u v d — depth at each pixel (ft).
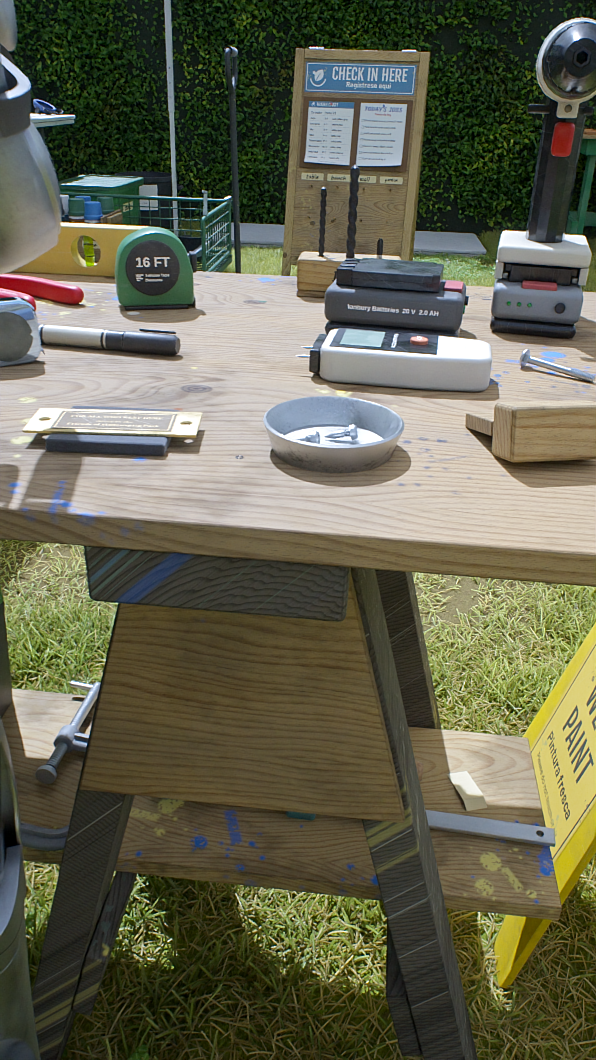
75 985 2.490
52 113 16.451
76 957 2.421
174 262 2.526
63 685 4.748
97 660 5.032
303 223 12.362
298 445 1.516
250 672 1.804
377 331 2.105
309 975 3.291
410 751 2.219
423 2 17.548
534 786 3.010
